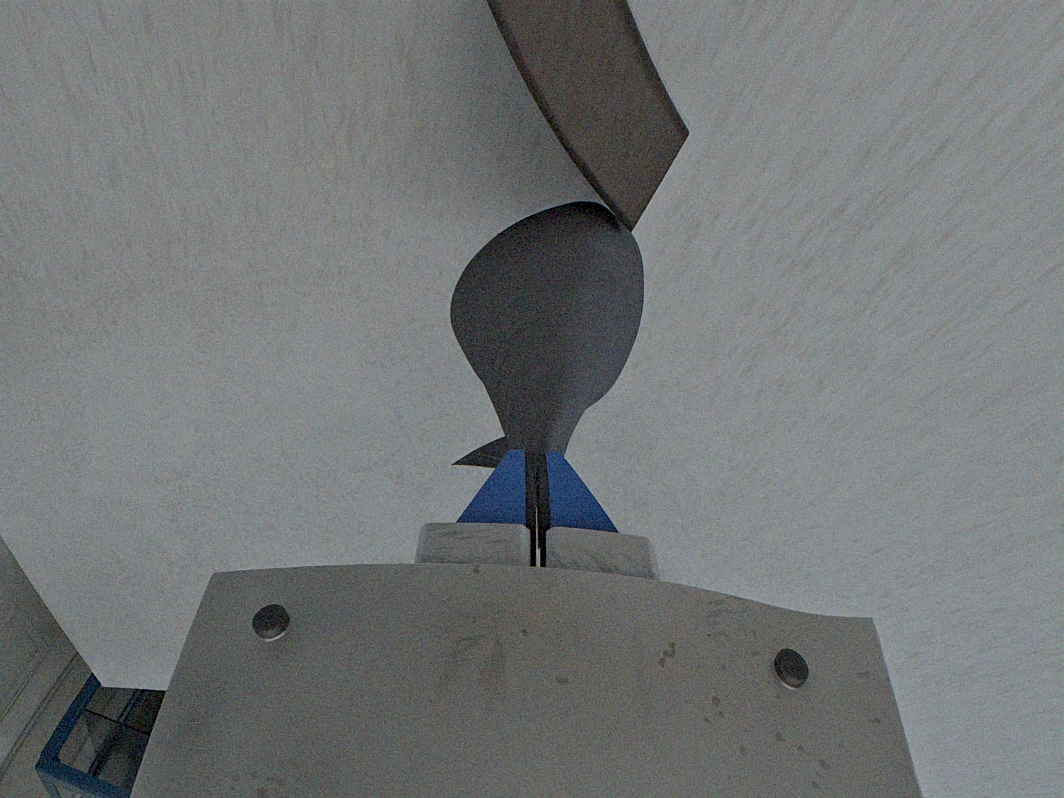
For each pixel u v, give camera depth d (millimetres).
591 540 81
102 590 824
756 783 54
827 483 336
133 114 297
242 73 273
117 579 791
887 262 268
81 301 382
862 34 239
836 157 252
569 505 90
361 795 70
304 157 281
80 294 377
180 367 447
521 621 72
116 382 470
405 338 372
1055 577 365
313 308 360
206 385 467
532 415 115
